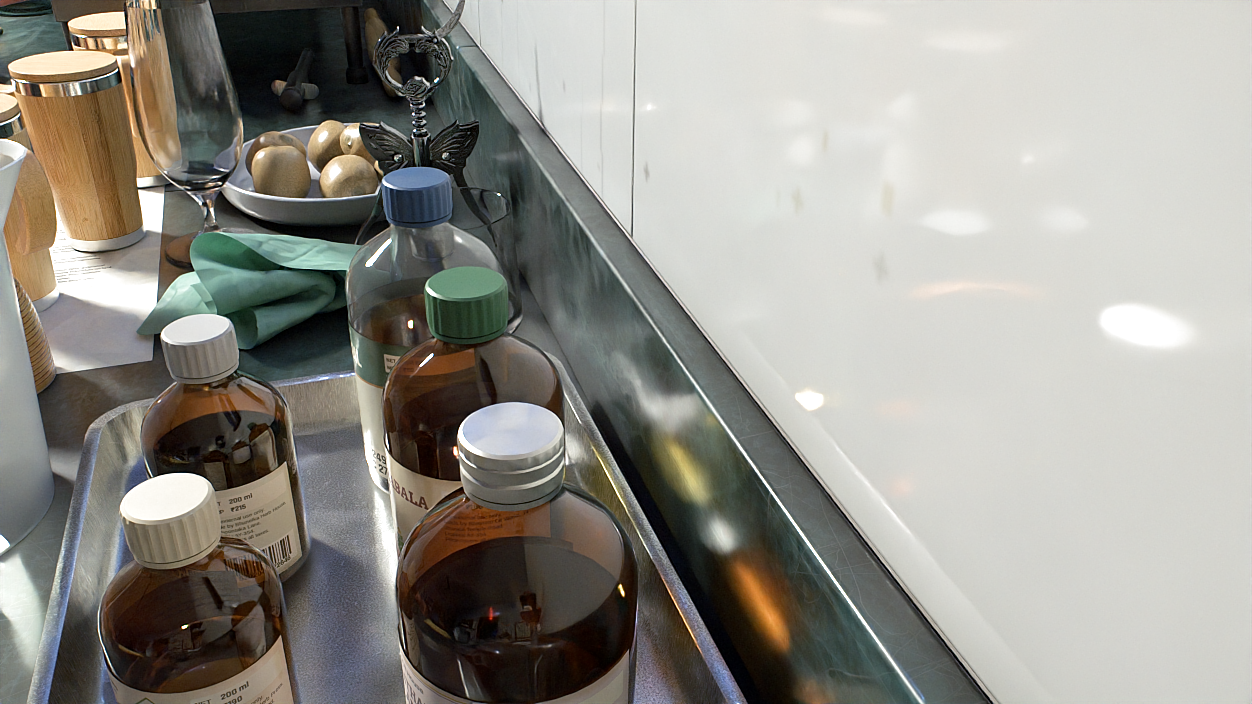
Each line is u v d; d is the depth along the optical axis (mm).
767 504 380
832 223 344
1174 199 207
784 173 373
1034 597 267
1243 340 196
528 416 320
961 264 278
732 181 420
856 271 332
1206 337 204
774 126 376
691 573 480
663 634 455
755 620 408
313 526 531
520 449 304
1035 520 262
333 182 863
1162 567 224
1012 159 252
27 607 483
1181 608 220
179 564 347
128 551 515
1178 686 224
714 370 450
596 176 621
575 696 320
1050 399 251
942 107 277
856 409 345
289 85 1155
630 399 541
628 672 339
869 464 341
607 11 556
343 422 609
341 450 589
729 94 412
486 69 883
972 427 283
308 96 1187
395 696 436
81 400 637
